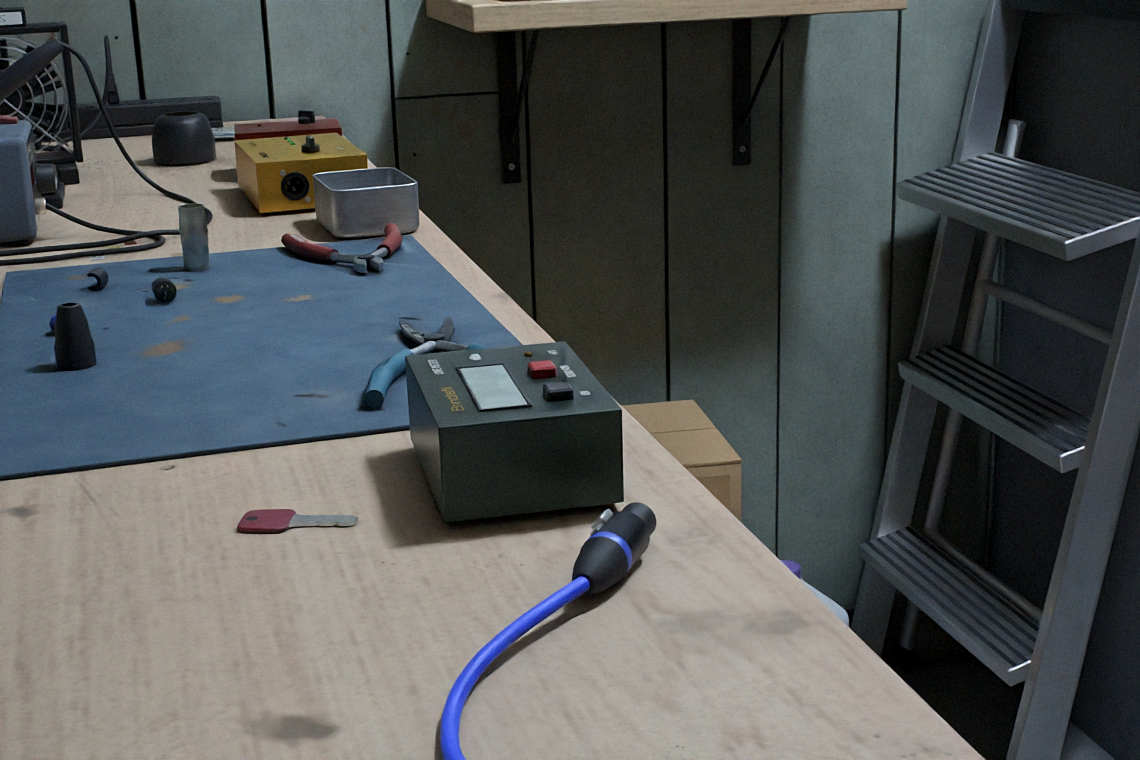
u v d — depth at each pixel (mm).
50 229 1298
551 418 655
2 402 839
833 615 573
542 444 658
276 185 1317
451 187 2022
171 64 1886
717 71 2076
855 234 2201
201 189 1457
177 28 1876
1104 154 2013
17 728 512
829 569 2345
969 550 2403
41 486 724
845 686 522
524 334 948
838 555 2342
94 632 578
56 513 692
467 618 579
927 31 2143
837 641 553
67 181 1500
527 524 664
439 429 646
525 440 656
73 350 889
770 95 2106
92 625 583
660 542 641
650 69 2052
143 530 670
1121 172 1983
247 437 773
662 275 2138
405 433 780
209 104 1812
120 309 1024
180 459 754
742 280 2171
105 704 525
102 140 1778
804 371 2240
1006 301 2133
